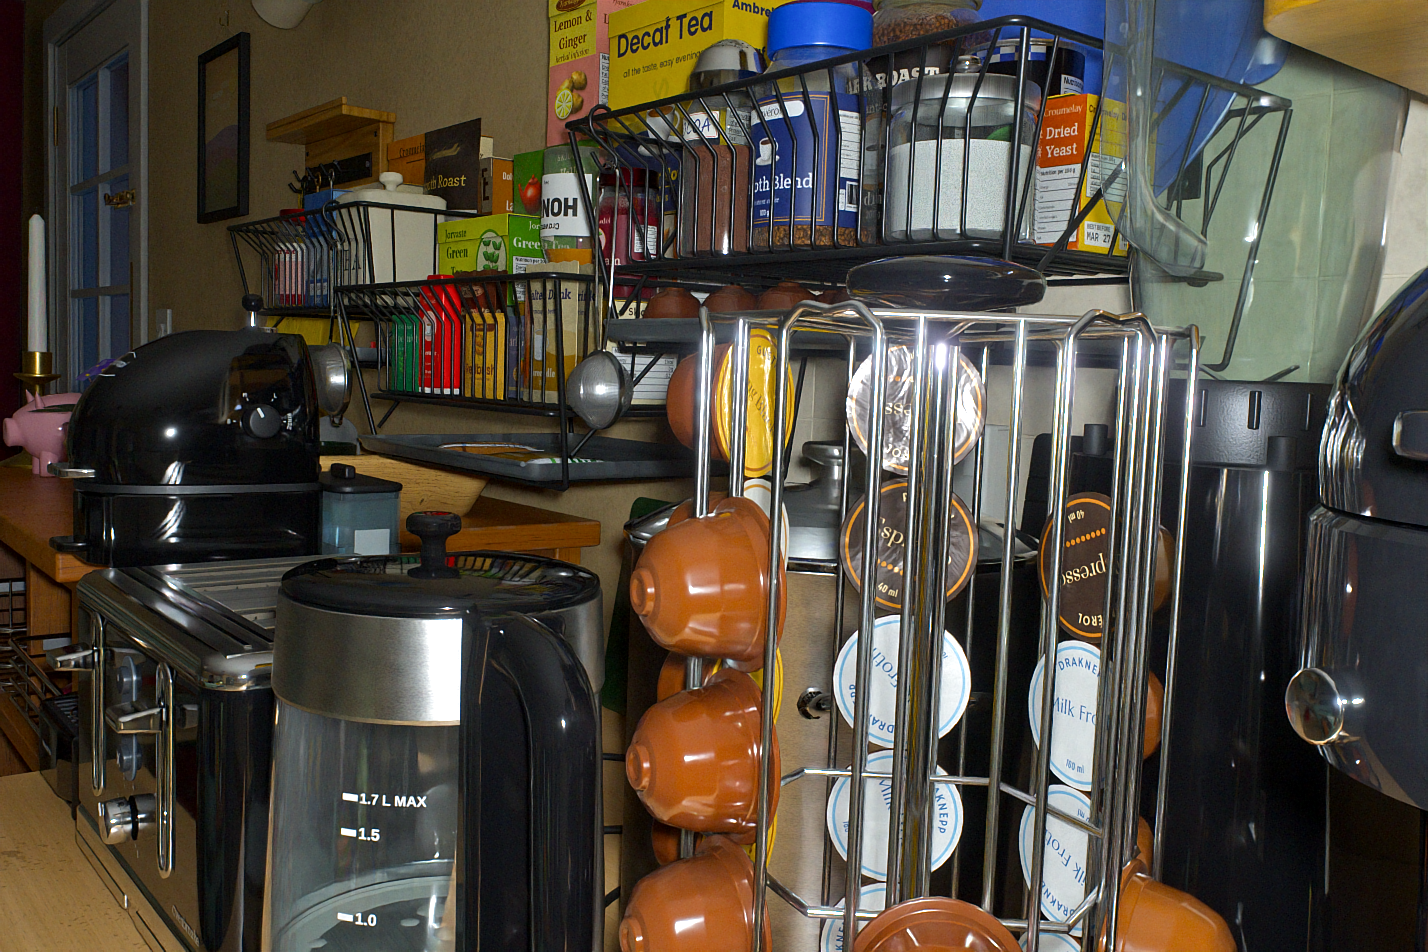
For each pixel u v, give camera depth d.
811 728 0.586
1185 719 0.510
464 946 0.475
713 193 0.751
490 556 0.554
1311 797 0.490
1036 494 0.832
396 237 1.198
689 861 0.370
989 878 0.338
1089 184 0.667
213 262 2.268
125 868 0.706
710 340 0.409
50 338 3.320
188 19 2.354
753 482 0.431
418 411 1.619
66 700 0.933
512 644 0.454
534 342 0.935
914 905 0.337
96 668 0.750
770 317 0.356
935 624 0.396
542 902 0.435
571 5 1.099
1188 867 0.506
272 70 2.010
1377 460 0.200
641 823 0.649
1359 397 0.210
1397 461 0.196
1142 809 0.522
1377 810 0.516
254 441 0.896
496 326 0.937
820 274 0.882
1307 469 0.516
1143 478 0.334
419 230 1.212
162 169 2.511
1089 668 0.428
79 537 0.884
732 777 0.349
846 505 0.467
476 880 0.473
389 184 1.228
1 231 3.290
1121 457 0.410
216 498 0.886
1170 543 0.423
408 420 1.643
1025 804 0.571
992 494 0.859
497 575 0.513
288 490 0.916
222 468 0.886
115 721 0.610
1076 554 0.433
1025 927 0.341
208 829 0.591
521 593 0.494
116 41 2.788
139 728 0.614
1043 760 0.328
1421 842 0.302
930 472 0.392
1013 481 0.329
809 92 0.704
